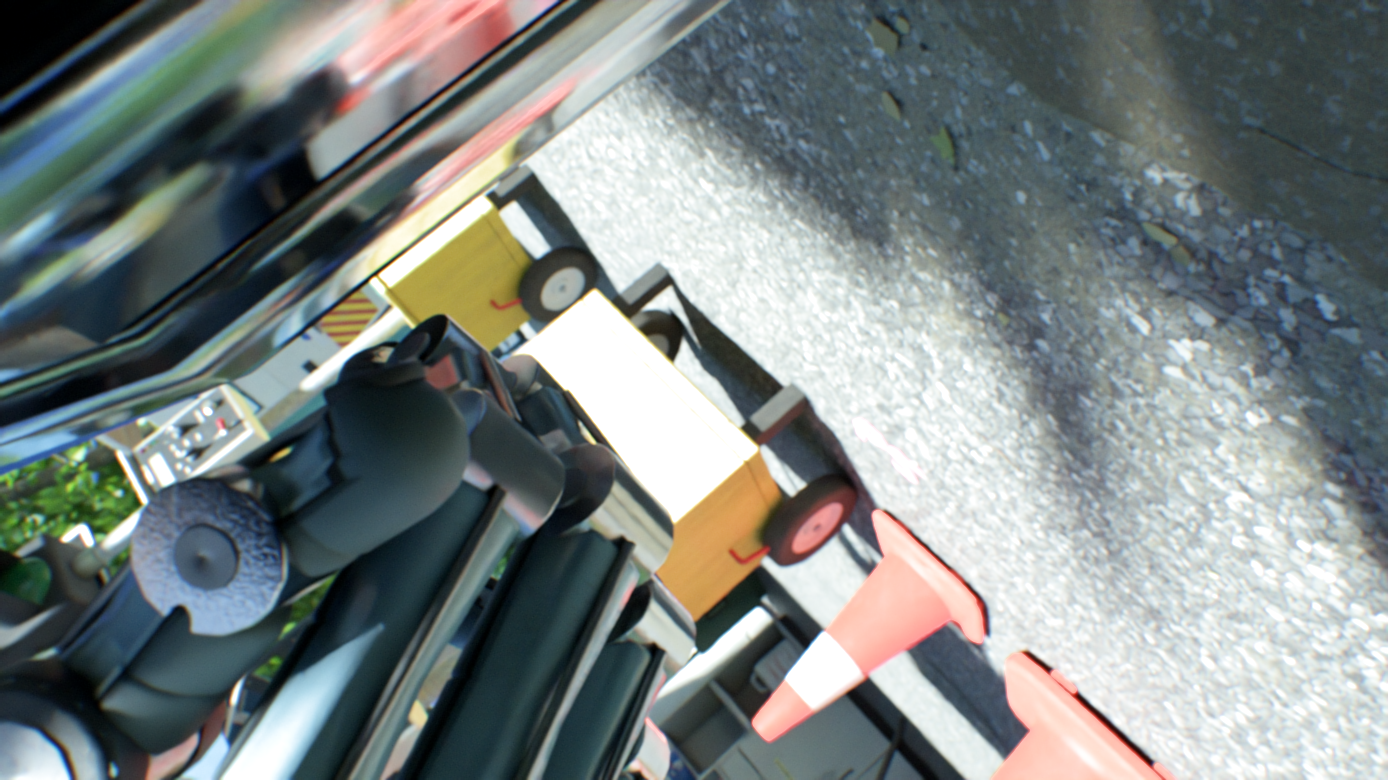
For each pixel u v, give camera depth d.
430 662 0.132
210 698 0.123
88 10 0.099
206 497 0.113
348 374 0.184
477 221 2.372
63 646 0.126
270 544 0.112
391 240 0.166
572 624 0.147
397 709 0.128
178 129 0.105
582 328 1.959
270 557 0.113
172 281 0.122
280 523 0.113
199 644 0.116
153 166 0.106
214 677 0.120
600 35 0.152
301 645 0.128
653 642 0.168
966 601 1.796
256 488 0.114
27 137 0.095
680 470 1.766
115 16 0.098
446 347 0.166
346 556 0.119
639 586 0.169
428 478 0.114
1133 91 0.610
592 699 0.161
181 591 0.114
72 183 0.100
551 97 0.160
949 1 0.692
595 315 1.966
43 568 2.529
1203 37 0.540
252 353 0.165
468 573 0.136
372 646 0.127
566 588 0.148
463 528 0.136
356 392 0.112
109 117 0.097
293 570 0.115
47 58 0.097
